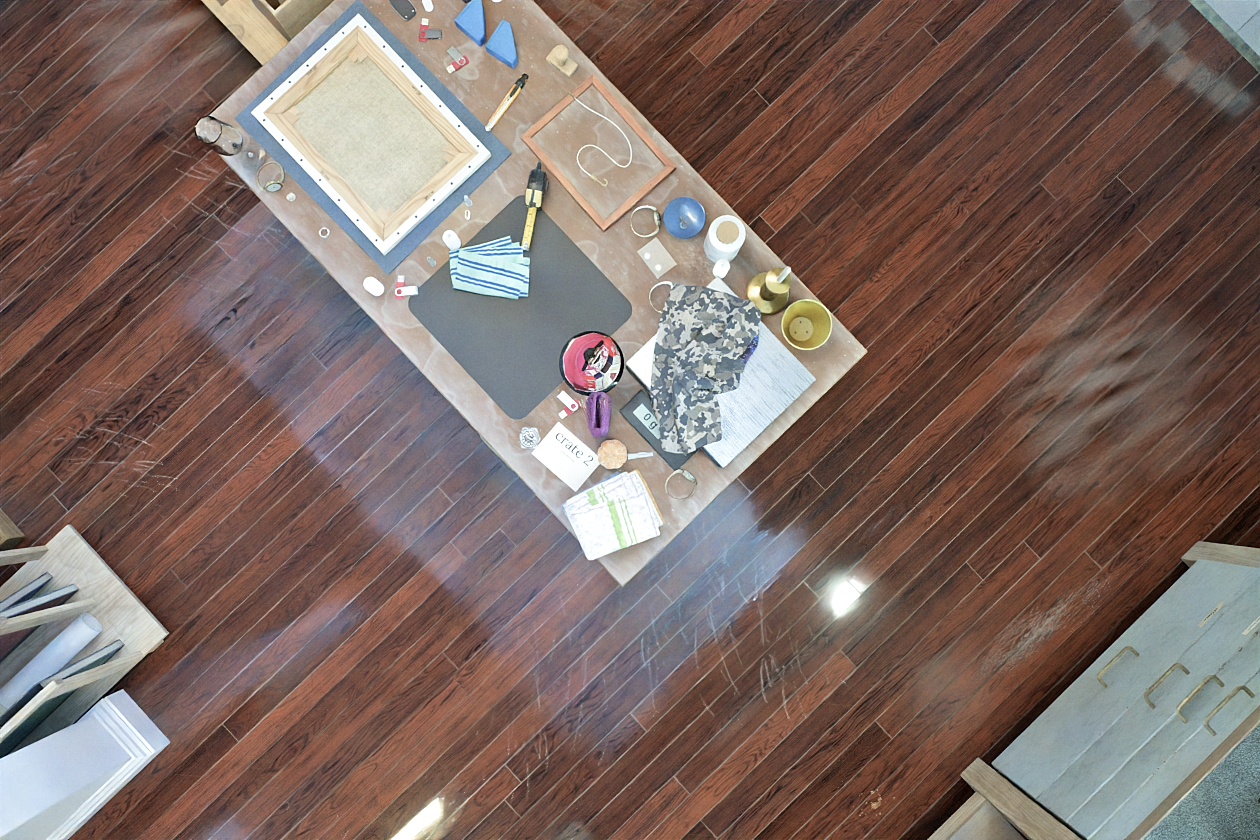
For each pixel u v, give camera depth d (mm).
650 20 3034
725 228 2083
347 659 2942
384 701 2936
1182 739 2252
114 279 2997
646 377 2183
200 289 2995
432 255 2233
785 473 2967
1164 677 2428
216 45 3031
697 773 2925
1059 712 2739
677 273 2230
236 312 2992
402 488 2966
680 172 2241
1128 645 2744
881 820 2919
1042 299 2992
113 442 2974
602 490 2162
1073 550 2956
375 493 2965
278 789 2924
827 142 3016
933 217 3005
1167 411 2976
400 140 2235
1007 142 3015
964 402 2977
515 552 2957
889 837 2916
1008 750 2783
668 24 3033
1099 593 2950
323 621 2947
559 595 2951
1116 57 3027
